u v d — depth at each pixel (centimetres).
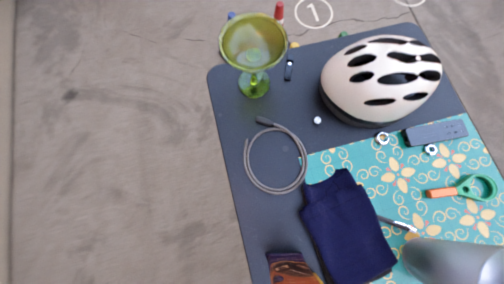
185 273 107.4
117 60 138.0
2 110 124.0
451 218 43.8
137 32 143.3
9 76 132.9
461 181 45.1
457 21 144.9
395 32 55.2
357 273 38.7
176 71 135.9
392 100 40.5
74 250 110.2
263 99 50.5
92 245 110.7
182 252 109.8
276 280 27.9
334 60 42.3
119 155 122.5
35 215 114.5
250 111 49.8
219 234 112.0
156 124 127.1
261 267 41.7
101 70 136.2
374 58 38.9
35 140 124.8
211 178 119.2
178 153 122.7
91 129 126.4
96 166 120.9
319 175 46.0
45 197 116.8
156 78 134.7
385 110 41.3
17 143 124.3
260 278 41.2
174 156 122.3
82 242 111.1
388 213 44.0
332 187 44.8
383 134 47.9
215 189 117.7
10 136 124.7
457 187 44.0
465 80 133.9
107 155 122.5
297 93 50.9
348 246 40.1
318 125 48.9
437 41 141.1
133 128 126.5
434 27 143.8
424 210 44.2
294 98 50.6
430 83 39.3
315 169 46.3
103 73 135.6
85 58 138.3
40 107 129.9
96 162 121.5
